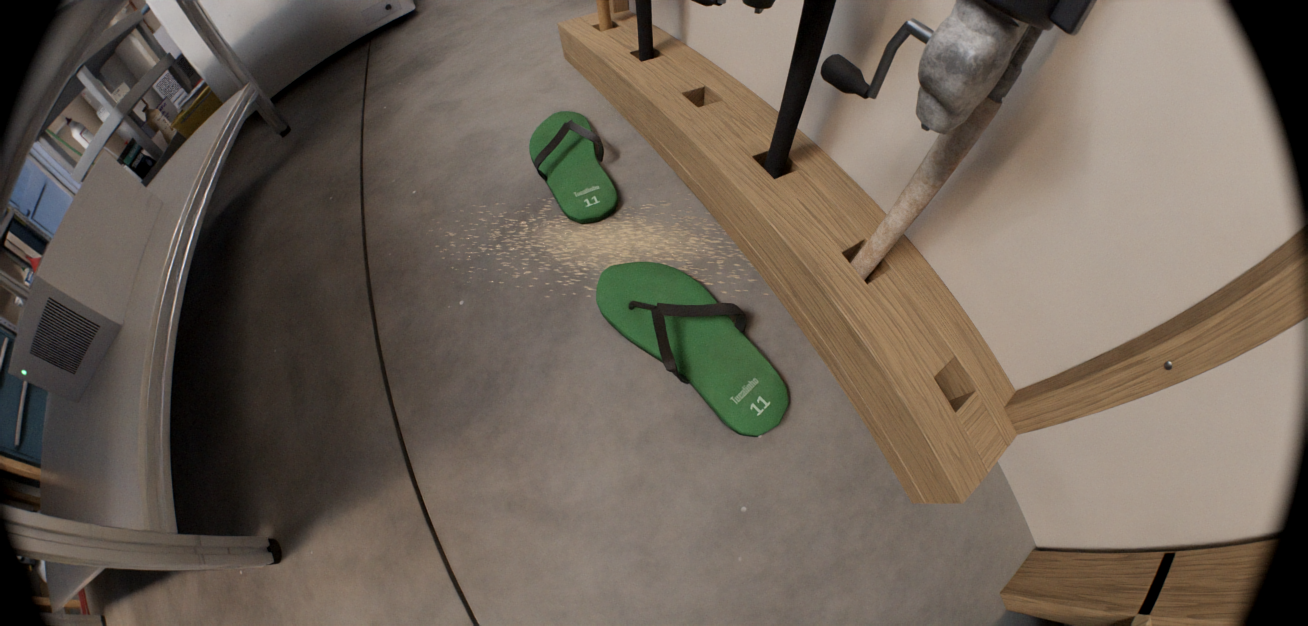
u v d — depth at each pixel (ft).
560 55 2.437
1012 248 0.862
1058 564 0.784
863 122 1.203
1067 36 0.370
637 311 1.496
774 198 1.370
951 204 1.027
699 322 1.467
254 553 0.970
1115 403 0.537
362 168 2.134
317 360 1.528
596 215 1.692
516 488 1.292
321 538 1.183
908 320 1.155
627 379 1.442
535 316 1.562
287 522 1.198
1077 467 0.773
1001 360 1.059
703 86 1.693
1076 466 0.778
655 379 1.437
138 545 0.415
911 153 1.080
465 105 2.247
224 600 0.960
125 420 0.626
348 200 1.967
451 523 1.238
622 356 1.479
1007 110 0.661
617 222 1.731
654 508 1.252
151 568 0.438
